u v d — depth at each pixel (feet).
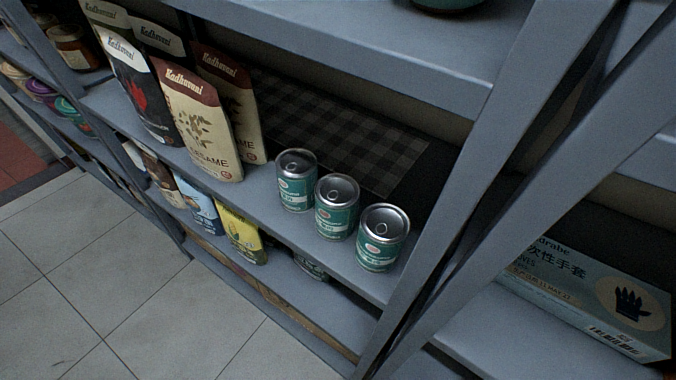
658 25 0.486
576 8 0.490
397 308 1.577
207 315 4.640
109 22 2.304
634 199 1.995
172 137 2.316
